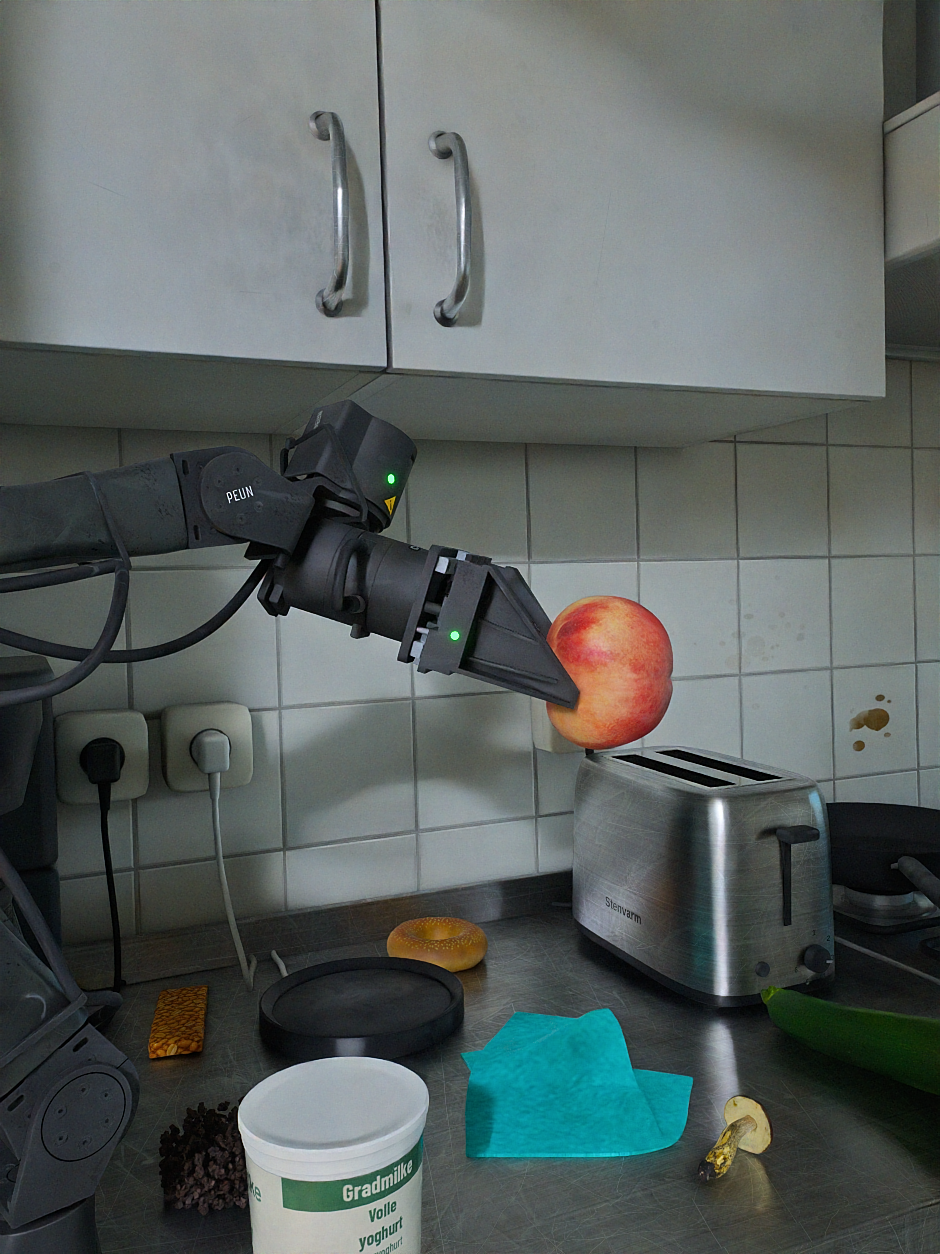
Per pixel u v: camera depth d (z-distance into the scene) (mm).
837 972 996
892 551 1422
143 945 1021
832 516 1379
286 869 1089
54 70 688
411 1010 893
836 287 954
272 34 744
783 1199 637
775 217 925
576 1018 898
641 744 1264
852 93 958
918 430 1438
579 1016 909
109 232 702
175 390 841
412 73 787
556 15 835
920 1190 639
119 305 705
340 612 647
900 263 1002
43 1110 518
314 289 758
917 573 1441
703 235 895
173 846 1043
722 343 904
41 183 685
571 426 1085
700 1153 689
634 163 866
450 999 919
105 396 859
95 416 951
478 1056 832
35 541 522
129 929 1027
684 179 886
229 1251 602
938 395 1452
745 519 1323
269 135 744
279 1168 506
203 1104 704
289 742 1089
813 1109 742
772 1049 837
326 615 656
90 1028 541
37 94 684
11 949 514
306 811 1097
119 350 708
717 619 1307
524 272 826
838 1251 600
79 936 1009
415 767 1146
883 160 979
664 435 1171
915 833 1263
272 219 745
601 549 1238
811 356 943
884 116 1415
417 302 790
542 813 1210
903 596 1431
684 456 1284
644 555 1263
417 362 791
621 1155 687
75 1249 537
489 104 813
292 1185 506
